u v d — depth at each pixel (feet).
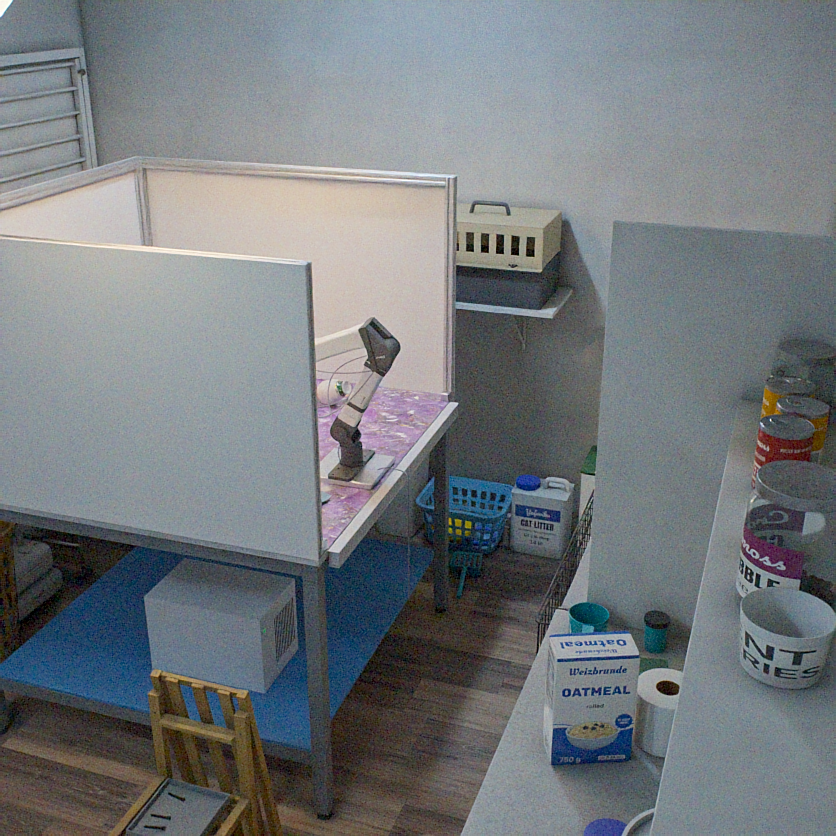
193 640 9.922
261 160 13.718
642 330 6.274
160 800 8.297
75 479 8.848
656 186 12.132
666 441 6.476
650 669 6.444
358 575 11.803
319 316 11.737
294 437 7.976
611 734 5.760
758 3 11.099
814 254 5.789
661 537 6.722
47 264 8.137
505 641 11.943
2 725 10.461
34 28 13.068
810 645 3.614
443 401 11.396
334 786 9.829
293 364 7.744
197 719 9.541
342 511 9.087
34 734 10.508
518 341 13.408
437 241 10.963
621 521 6.777
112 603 11.293
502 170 12.679
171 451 8.408
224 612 9.681
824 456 5.482
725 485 5.177
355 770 10.025
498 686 11.194
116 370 8.293
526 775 5.749
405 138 12.948
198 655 9.972
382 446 10.324
